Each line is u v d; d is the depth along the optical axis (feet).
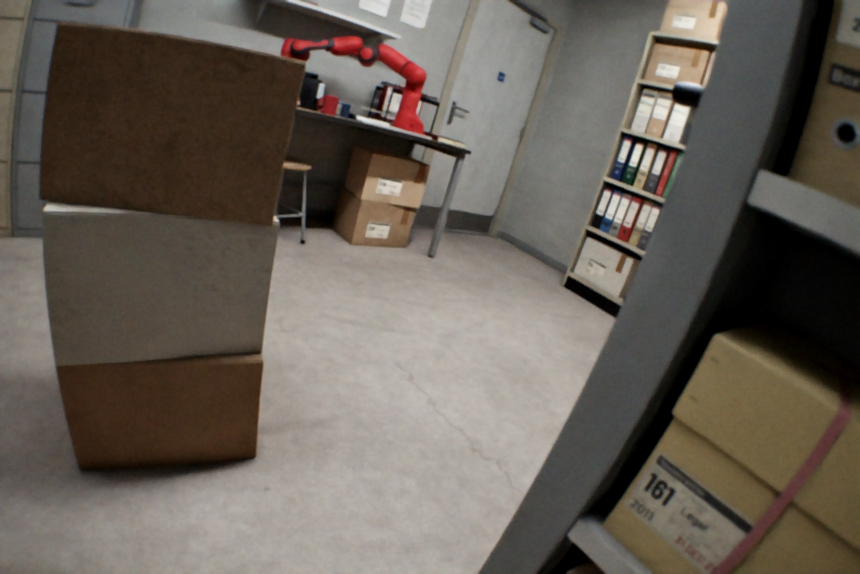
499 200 13.186
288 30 7.533
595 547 1.290
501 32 10.396
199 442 2.785
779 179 0.893
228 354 2.719
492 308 7.810
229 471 2.909
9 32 3.359
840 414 0.786
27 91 3.979
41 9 3.527
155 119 1.870
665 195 8.615
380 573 2.546
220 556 2.250
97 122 1.727
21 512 1.770
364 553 2.660
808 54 0.904
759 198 0.938
